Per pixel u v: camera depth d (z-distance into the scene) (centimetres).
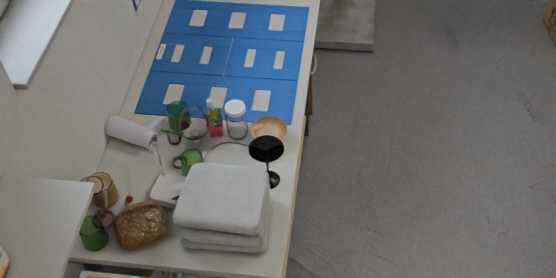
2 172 166.9
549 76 373.7
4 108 165.5
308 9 283.3
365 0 411.3
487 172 330.3
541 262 296.2
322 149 343.4
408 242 305.1
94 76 221.9
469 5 417.7
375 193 323.9
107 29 230.3
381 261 299.0
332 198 322.7
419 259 299.0
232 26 278.2
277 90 251.7
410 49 392.2
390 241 305.7
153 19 281.8
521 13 411.0
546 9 398.5
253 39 271.5
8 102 167.2
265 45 268.8
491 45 392.4
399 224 311.7
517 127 349.3
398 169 333.3
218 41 271.3
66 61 199.3
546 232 306.4
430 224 311.2
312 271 296.7
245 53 266.0
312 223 313.5
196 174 207.5
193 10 285.3
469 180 327.4
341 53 391.7
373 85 373.2
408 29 404.2
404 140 345.7
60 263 147.8
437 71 379.1
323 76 379.2
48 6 189.2
